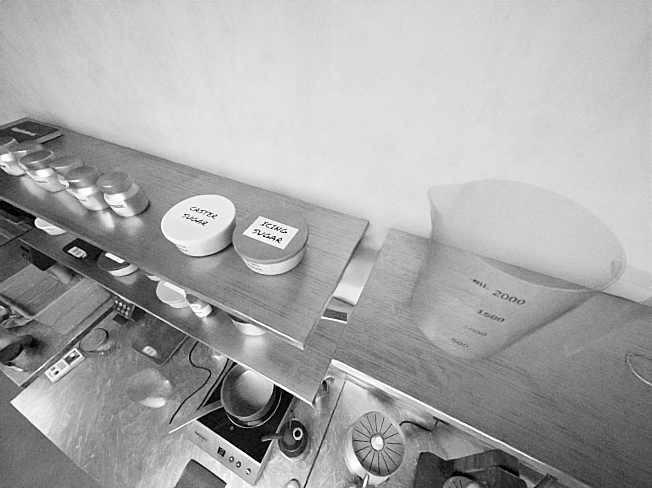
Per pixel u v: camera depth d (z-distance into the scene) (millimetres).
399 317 362
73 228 492
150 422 1022
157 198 551
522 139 308
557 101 273
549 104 277
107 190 467
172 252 448
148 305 740
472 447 958
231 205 460
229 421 958
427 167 379
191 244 406
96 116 672
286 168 502
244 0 340
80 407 1060
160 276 424
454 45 279
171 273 418
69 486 1567
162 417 1033
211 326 695
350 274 639
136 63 494
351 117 380
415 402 297
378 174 422
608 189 303
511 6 244
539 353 327
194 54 426
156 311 727
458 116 321
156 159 661
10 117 913
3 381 1966
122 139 690
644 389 299
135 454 956
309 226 488
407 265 423
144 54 471
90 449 968
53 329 1287
